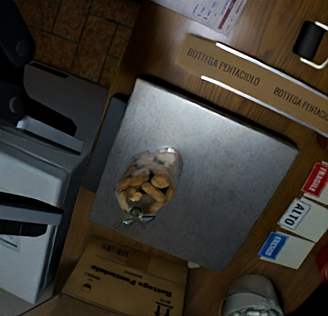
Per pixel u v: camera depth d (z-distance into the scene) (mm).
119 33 1407
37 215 119
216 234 593
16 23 92
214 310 779
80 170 885
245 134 510
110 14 1377
